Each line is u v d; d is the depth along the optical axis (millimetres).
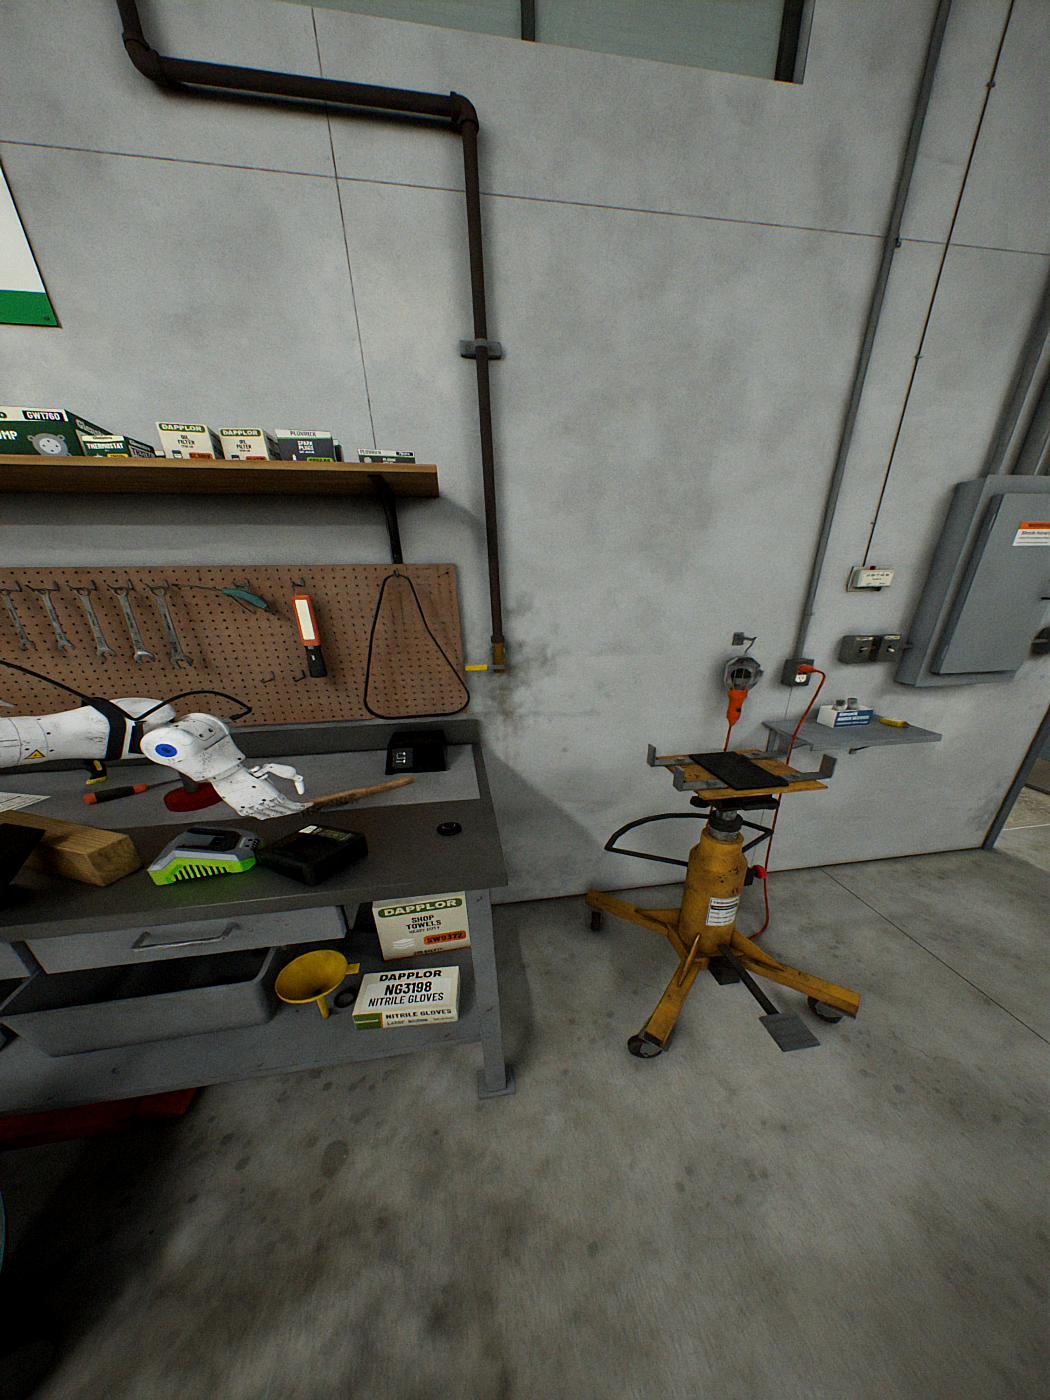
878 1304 772
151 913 700
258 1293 795
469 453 1118
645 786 1620
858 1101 1072
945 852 2035
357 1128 1034
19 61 778
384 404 1052
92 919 688
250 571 1127
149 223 878
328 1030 1095
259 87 810
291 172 881
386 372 1028
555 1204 903
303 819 967
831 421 1219
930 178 1039
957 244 1100
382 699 1314
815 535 1341
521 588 1270
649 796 1641
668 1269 815
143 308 925
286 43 815
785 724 1550
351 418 1053
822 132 978
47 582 1070
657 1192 918
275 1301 785
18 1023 964
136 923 704
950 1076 1122
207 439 881
